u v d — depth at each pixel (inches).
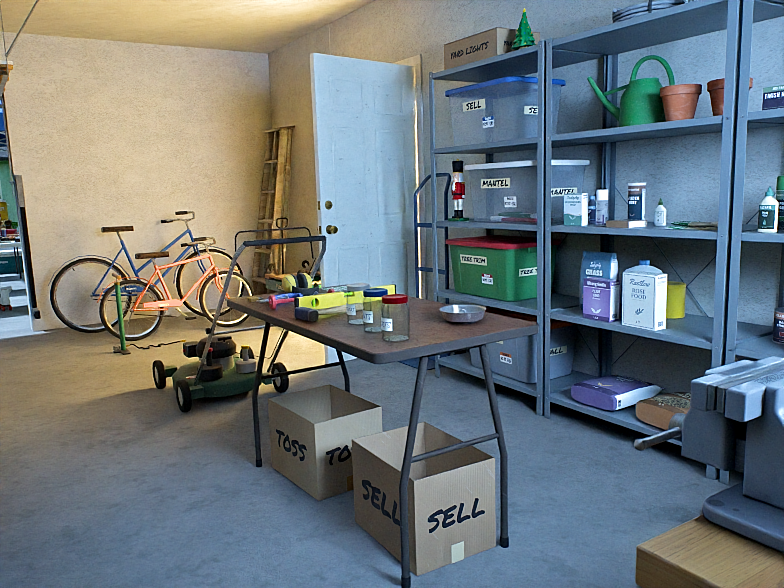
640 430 113.09
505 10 154.52
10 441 129.12
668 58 121.04
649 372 132.21
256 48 260.74
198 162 261.33
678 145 121.31
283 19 218.41
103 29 223.41
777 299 109.42
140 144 249.09
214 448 122.02
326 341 78.48
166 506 99.84
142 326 239.54
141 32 229.23
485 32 138.06
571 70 140.16
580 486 101.77
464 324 82.43
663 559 21.72
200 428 132.74
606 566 80.39
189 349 156.91
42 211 234.36
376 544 87.15
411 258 192.57
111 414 143.19
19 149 228.39
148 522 95.12
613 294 117.17
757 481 23.98
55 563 85.21
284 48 257.31
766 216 93.24
